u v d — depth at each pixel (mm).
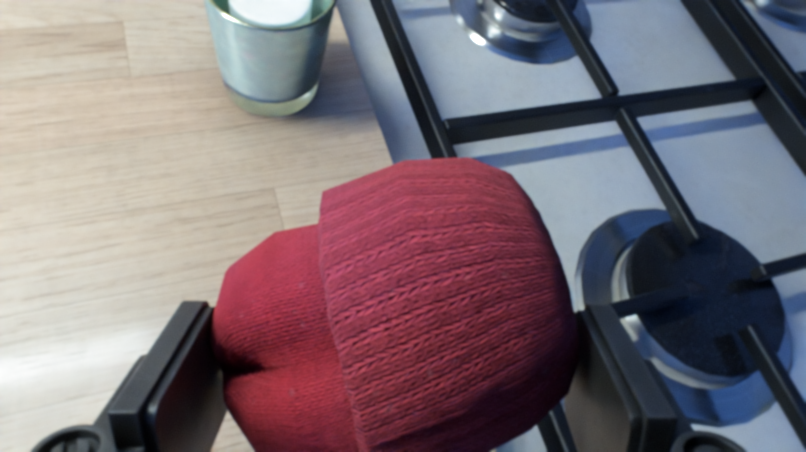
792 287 397
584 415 133
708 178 432
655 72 478
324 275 123
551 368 124
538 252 121
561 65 462
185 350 122
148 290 274
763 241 412
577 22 425
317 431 120
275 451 124
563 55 464
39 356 252
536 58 456
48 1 346
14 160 294
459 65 442
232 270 137
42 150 299
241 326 127
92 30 342
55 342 256
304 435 119
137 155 307
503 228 122
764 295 358
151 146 312
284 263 131
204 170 310
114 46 339
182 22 357
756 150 456
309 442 120
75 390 248
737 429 340
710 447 101
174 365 118
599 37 487
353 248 122
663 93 405
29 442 236
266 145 325
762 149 457
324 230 129
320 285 127
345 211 130
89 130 309
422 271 117
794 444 342
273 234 143
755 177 441
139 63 336
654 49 492
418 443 120
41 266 271
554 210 392
